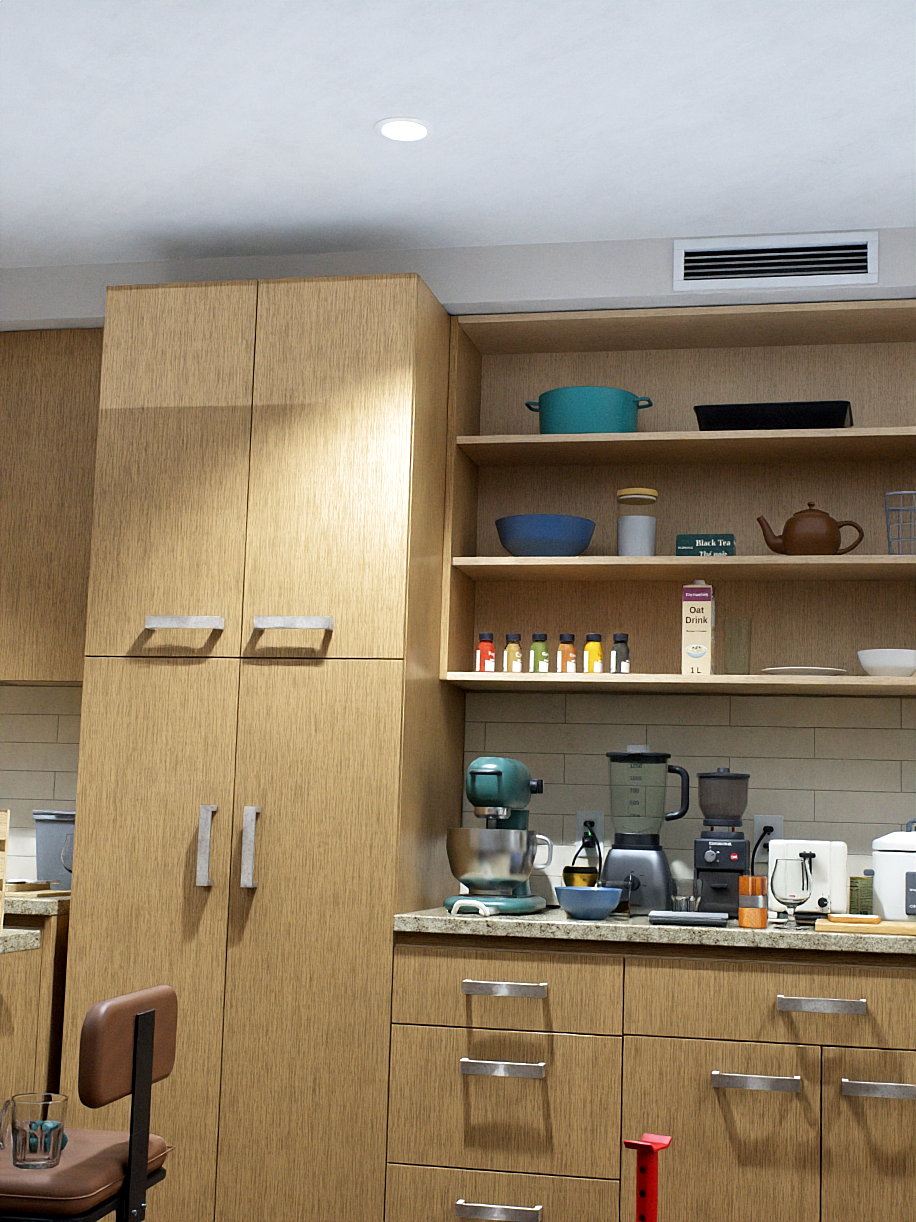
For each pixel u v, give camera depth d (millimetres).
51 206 3897
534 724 4286
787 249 3941
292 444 3843
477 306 4096
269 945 3702
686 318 4062
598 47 3020
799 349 4255
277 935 3701
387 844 3675
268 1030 3678
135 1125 2359
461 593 4198
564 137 3420
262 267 4194
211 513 3863
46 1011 3794
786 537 4010
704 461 4246
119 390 3953
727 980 3484
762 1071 3445
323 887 3693
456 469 4141
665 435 4022
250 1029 3687
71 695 4569
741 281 3924
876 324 4063
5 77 3216
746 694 4189
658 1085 3486
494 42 3013
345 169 3624
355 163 3589
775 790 4137
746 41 2980
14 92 3283
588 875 3951
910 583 4122
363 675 3736
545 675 3994
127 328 3970
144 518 3898
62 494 4325
